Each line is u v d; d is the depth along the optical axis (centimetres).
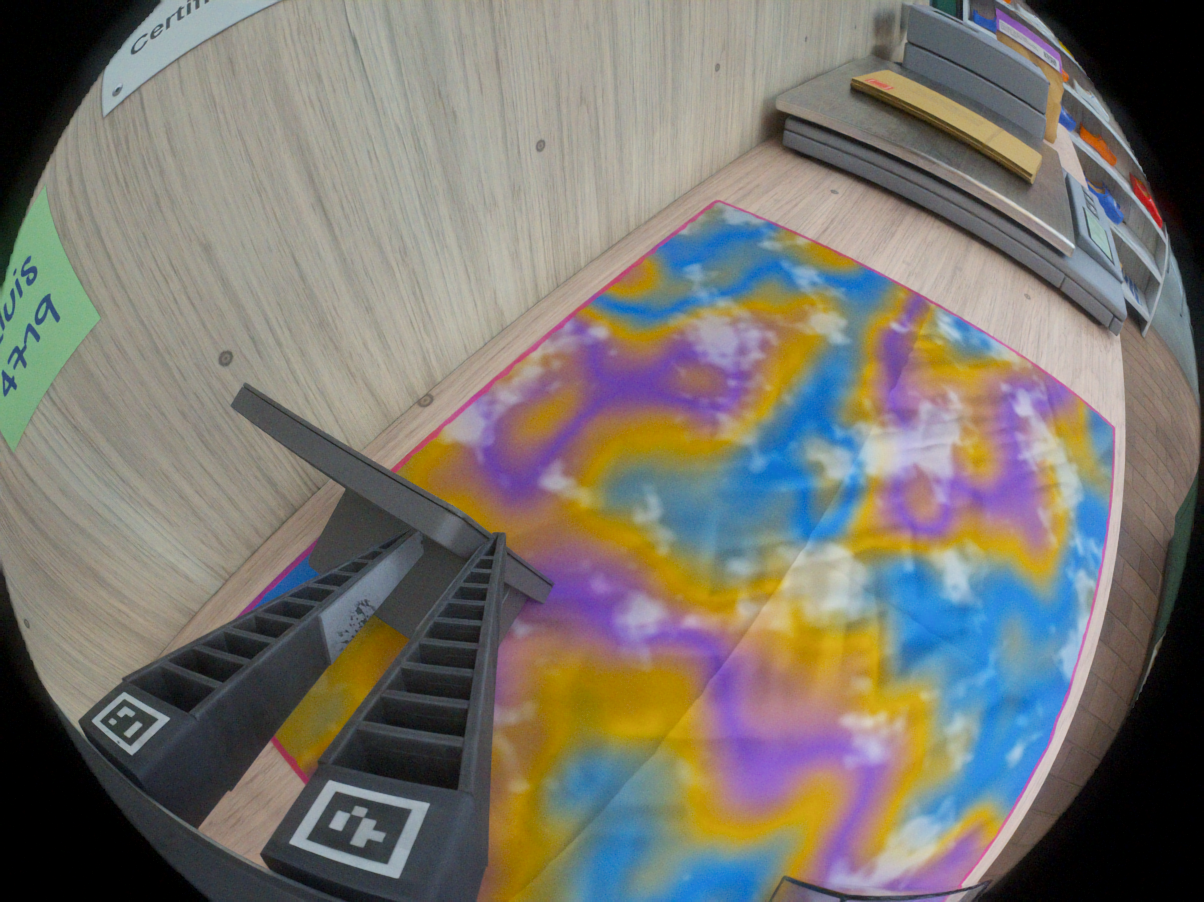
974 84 55.2
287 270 21.6
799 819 18.4
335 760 6.5
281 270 21.3
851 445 29.4
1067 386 31.3
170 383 19.0
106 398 16.3
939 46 54.8
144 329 16.8
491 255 31.7
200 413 21.0
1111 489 25.7
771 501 27.7
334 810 5.4
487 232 30.4
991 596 23.3
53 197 9.5
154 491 20.2
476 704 8.4
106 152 11.2
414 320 29.5
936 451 28.8
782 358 33.3
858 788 18.9
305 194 20.3
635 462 29.5
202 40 11.8
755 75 43.6
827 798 18.8
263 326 22.0
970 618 22.8
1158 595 90.8
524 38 24.1
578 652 23.8
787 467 28.9
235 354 21.3
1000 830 15.0
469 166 26.7
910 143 40.3
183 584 23.5
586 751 21.1
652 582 25.6
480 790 6.9
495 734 21.7
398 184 24.0
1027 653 21.0
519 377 33.3
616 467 29.4
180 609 23.8
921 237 41.5
